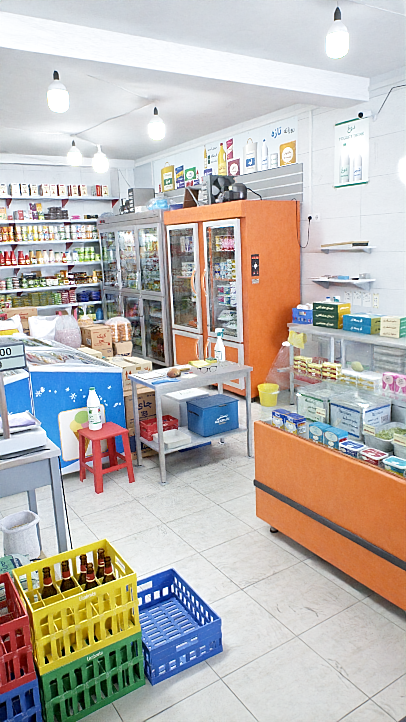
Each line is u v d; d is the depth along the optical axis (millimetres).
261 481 3082
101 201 8883
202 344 6324
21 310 6929
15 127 6053
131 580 2006
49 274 8609
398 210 4708
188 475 4027
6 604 2064
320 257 5575
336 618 2449
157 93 4940
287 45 3861
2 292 7949
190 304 6900
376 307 5066
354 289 5260
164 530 3266
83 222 8775
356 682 2092
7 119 5670
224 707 2007
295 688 2077
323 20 3444
